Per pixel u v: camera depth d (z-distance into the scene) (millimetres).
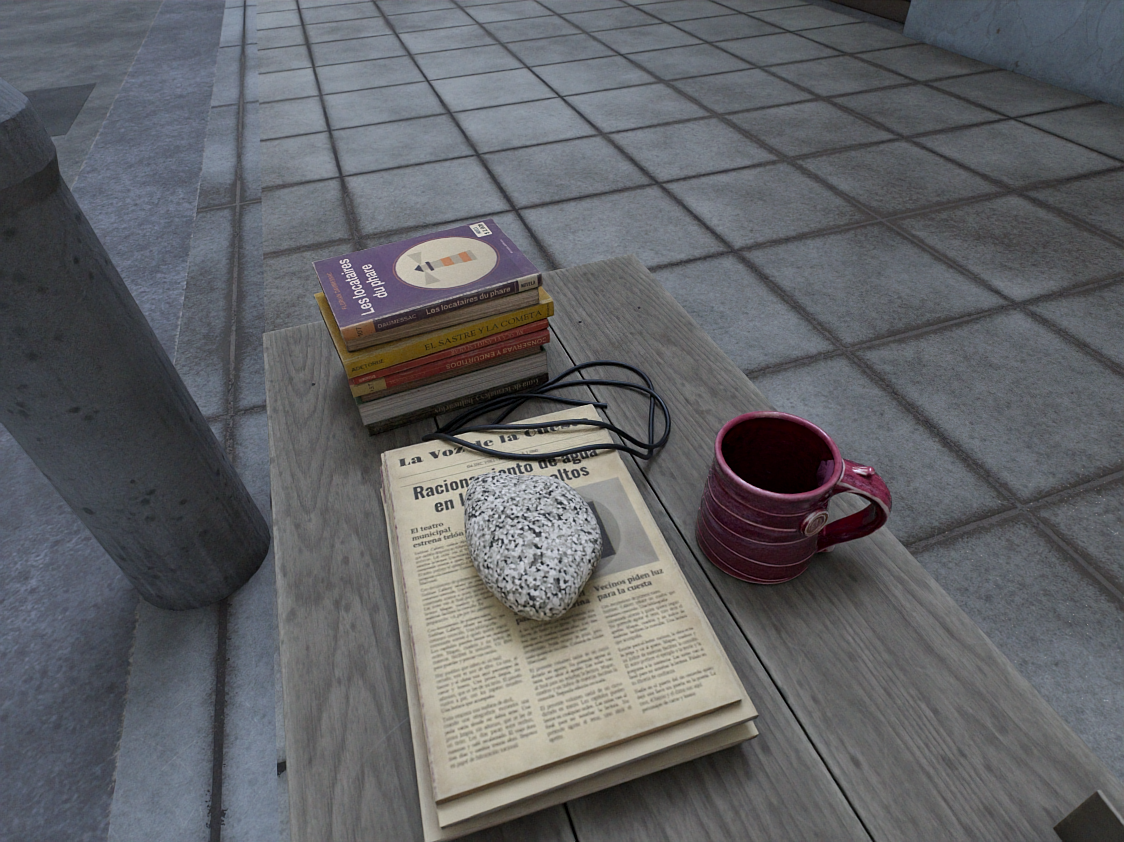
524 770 372
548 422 568
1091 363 1153
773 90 2285
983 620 804
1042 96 2151
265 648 808
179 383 738
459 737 386
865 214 1589
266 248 1564
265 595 864
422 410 662
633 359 734
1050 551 873
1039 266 1392
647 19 3096
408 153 1972
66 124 2266
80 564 910
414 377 624
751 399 679
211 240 1603
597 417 584
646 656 419
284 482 616
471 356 636
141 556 773
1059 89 2195
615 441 641
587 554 432
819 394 1117
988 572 853
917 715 441
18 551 930
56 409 624
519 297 624
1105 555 866
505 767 373
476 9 3372
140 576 803
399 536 495
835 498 580
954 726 435
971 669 463
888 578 519
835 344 1217
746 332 1254
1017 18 2287
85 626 839
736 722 397
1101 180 1683
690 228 1567
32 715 757
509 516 440
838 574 523
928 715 441
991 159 1800
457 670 416
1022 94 2172
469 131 2091
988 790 407
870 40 2706
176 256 1550
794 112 2119
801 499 450
